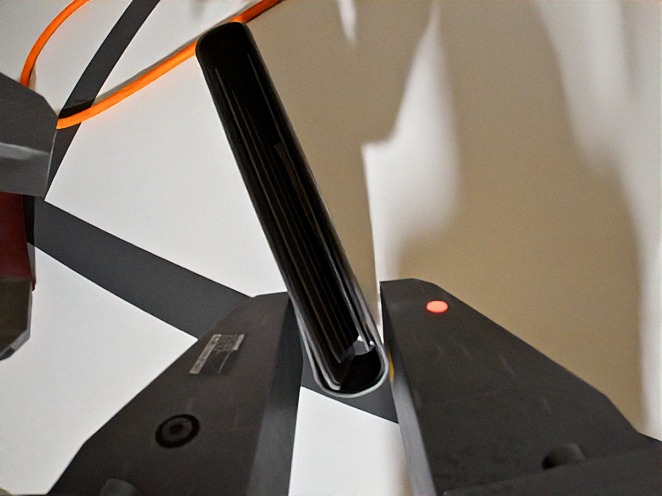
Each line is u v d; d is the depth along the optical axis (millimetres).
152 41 208
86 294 179
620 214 153
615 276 148
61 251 186
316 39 191
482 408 53
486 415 52
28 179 73
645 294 144
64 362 173
